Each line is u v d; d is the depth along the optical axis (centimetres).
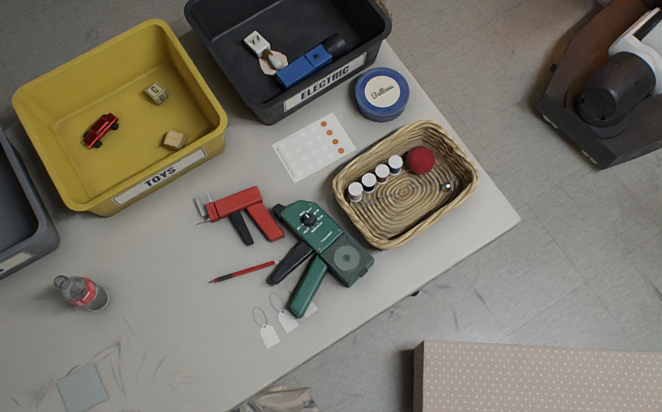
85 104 139.2
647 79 184.7
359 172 132.6
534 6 232.3
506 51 226.8
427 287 201.8
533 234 206.6
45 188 134.5
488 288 201.5
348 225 131.3
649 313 198.5
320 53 139.1
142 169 135.1
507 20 230.6
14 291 128.0
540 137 216.7
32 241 117.6
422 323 198.4
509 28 229.6
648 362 170.2
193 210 132.7
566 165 213.6
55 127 138.1
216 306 126.6
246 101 125.6
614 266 203.1
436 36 229.0
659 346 195.4
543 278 202.2
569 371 169.6
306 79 126.9
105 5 234.7
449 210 125.4
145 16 233.1
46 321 126.1
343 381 193.5
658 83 188.2
